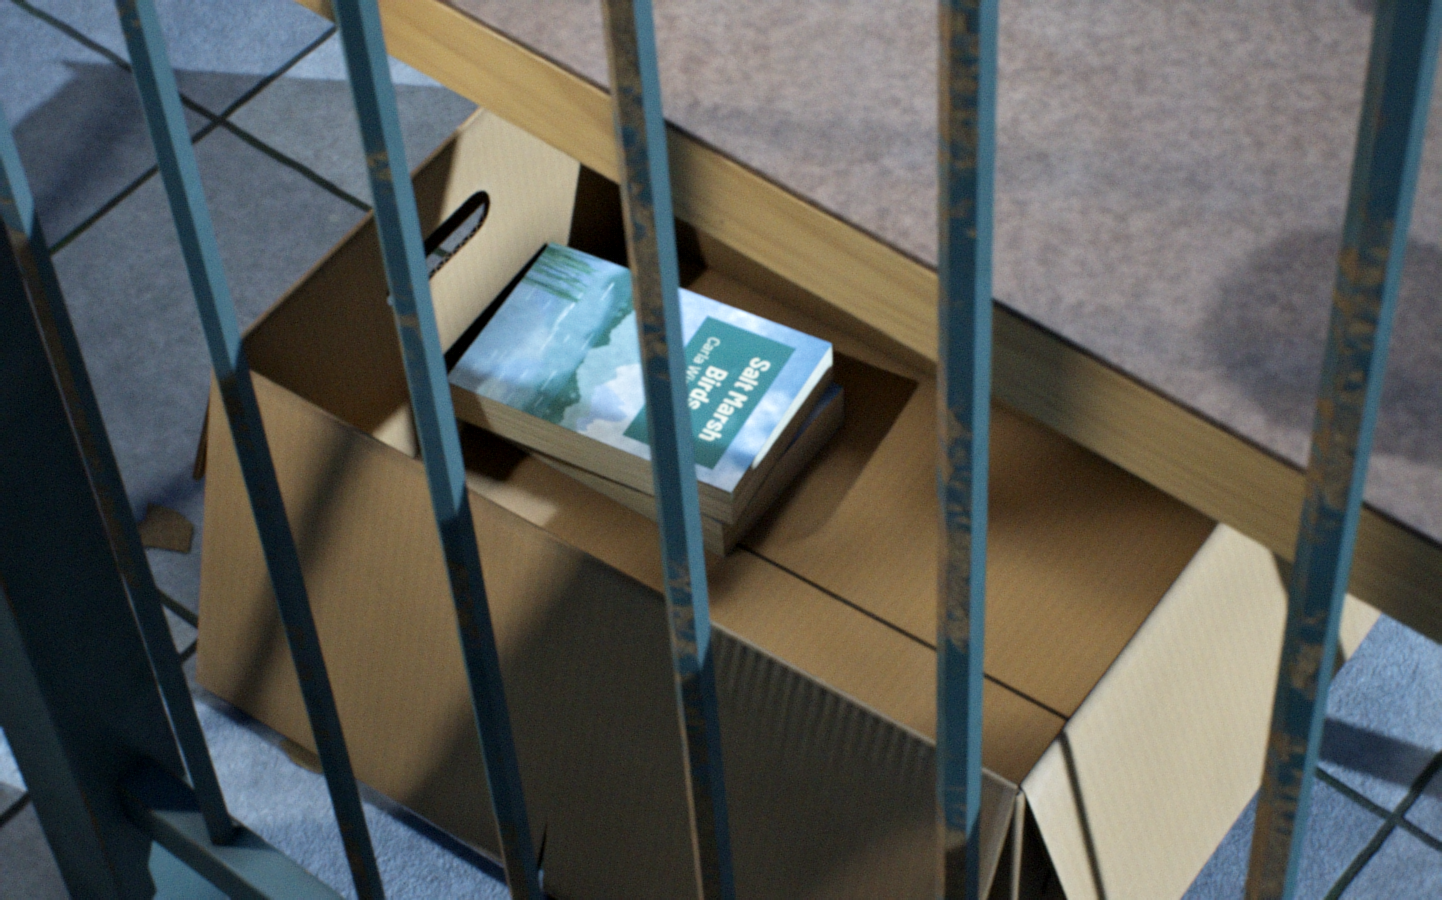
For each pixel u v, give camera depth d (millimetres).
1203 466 905
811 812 1511
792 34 997
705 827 1102
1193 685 1540
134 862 1572
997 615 1755
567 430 1775
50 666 1433
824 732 1485
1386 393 890
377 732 1676
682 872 1582
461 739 1638
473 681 1153
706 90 983
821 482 1822
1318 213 937
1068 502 1805
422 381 1021
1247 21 992
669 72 989
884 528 1798
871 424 1849
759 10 1005
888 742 1465
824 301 1886
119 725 1502
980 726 939
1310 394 891
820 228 957
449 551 1092
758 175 961
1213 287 919
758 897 1556
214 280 1087
